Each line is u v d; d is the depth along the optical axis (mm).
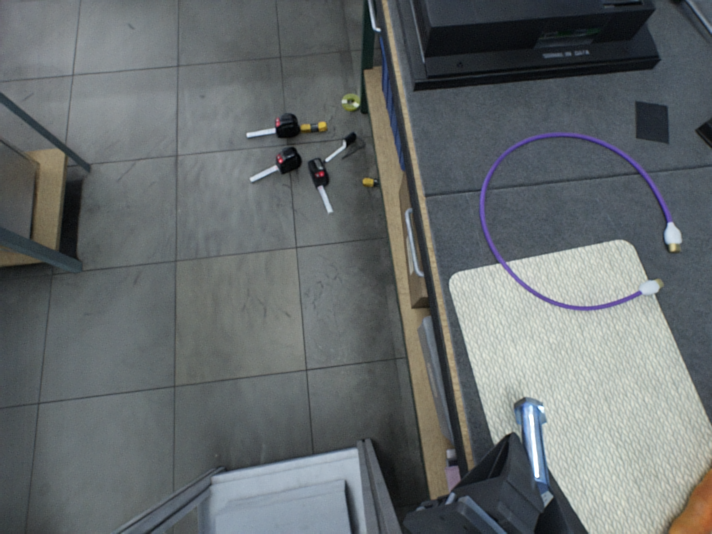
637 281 436
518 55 501
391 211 1095
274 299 1241
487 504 218
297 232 1307
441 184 471
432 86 505
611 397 400
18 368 1171
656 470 381
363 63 1207
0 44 1516
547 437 388
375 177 1369
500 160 475
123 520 1061
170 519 743
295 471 964
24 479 1087
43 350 1188
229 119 1431
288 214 1325
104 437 1120
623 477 379
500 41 488
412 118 498
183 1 1590
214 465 1102
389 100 1119
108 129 1413
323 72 1496
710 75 522
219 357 1187
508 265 439
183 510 800
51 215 1185
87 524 1057
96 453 1107
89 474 1092
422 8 481
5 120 1418
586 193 470
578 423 392
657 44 536
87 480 1088
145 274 1259
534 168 479
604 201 467
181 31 1545
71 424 1128
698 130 493
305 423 1137
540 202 466
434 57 498
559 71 506
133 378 1167
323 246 1294
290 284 1256
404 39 518
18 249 1035
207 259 1276
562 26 477
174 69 1493
